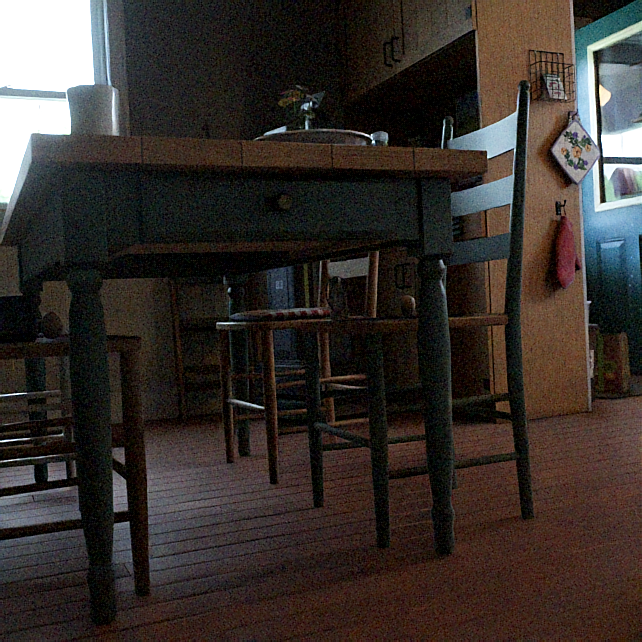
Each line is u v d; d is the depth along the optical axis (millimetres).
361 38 3804
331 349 4020
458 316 1651
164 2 3683
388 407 1574
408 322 1578
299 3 3962
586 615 1185
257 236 1329
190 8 3733
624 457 2290
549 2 3120
